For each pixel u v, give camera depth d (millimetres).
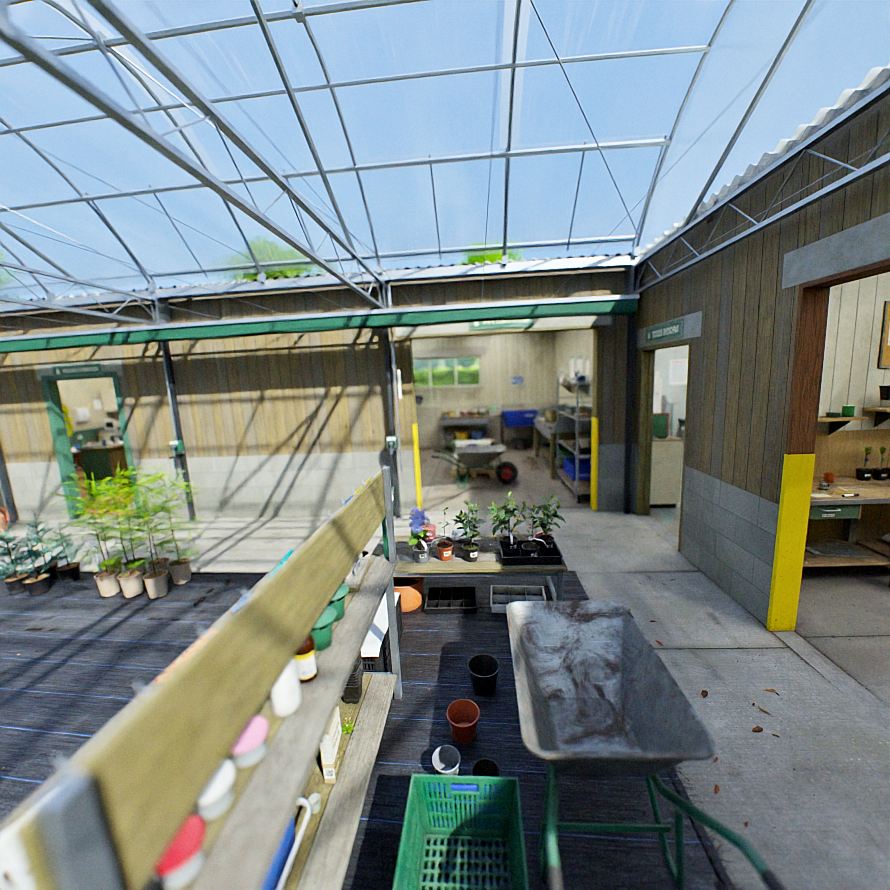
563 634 1916
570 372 8048
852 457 3346
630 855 1406
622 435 4887
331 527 1277
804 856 1360
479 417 9310
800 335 2278
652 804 1418
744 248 2732
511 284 4693
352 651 1374
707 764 1728
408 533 4622
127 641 2794
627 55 2869
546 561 2755
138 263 4610
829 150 2023
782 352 2429
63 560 4242
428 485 6702
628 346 4611
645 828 1353
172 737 593
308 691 1199
